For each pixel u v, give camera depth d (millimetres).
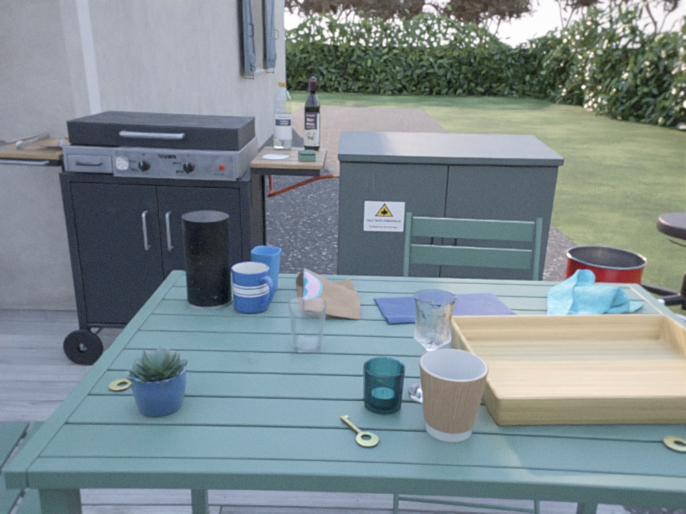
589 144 9477
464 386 891
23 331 2941
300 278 1511
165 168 2378
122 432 942
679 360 1203
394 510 1784
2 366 2630
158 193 2429
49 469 862
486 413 1016
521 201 2478
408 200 2481
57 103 2848
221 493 1916
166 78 4208
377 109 14355
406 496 1924
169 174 2385
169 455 892
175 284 1520
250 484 865
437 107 15204
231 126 2425
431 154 2439
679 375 1148
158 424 969
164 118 2588
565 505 1918
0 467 1318
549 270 3977
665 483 871
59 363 2662
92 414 986
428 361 969
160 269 2532
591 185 6558
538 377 1120
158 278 2545
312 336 1265
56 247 3070
